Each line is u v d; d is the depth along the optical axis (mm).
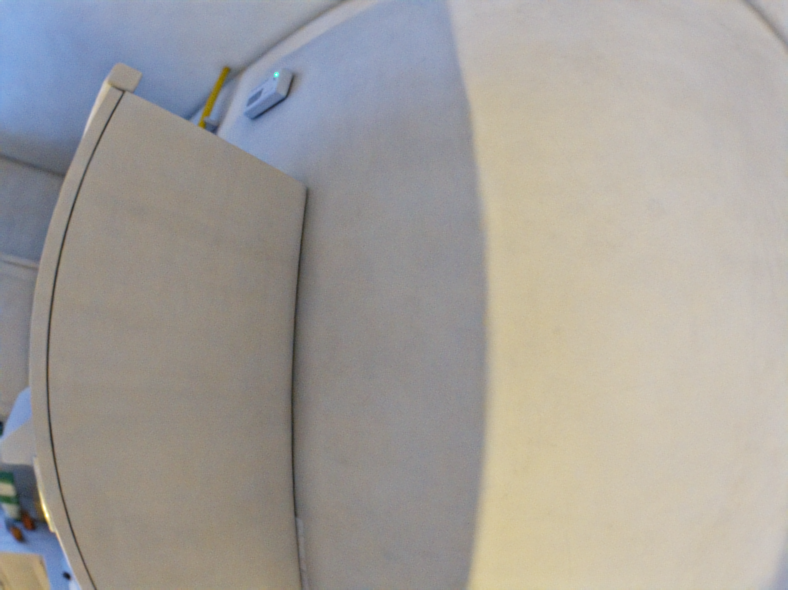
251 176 364
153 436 230
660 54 206
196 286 296
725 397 153
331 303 391
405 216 358
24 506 533
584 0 263
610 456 205
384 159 390
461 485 269
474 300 300
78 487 146
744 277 156
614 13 238
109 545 147
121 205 222
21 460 262
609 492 196
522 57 309
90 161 193
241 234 350
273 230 393
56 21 271
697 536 125
